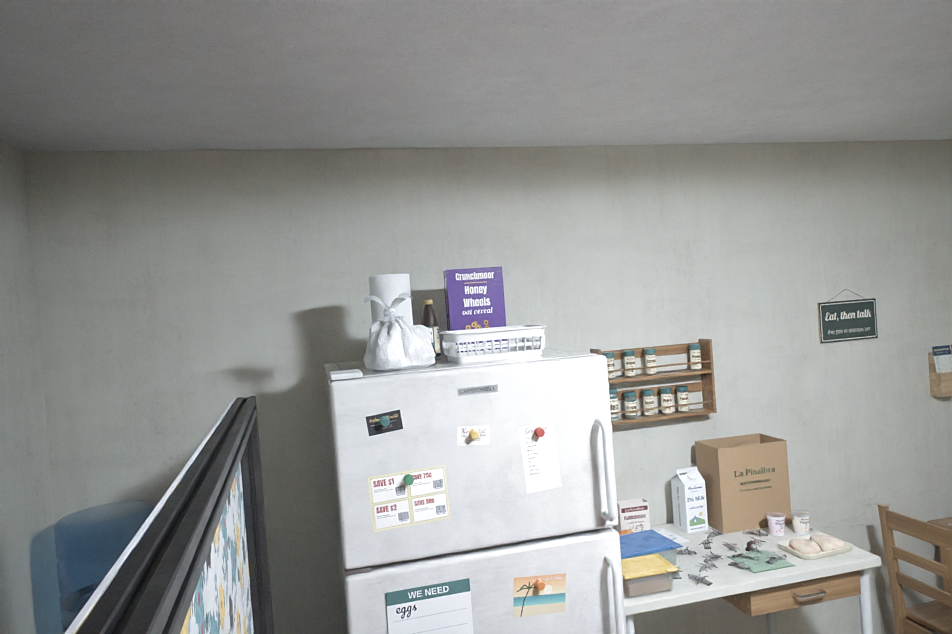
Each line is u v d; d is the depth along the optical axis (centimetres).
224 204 233.5
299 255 239.7
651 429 273.9
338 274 243.0
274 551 237.8
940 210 309.4
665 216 275.2
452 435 174.4
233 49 149.2
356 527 168.4
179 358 230.0
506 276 258.6
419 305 250.3
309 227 240.5
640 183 272.4
